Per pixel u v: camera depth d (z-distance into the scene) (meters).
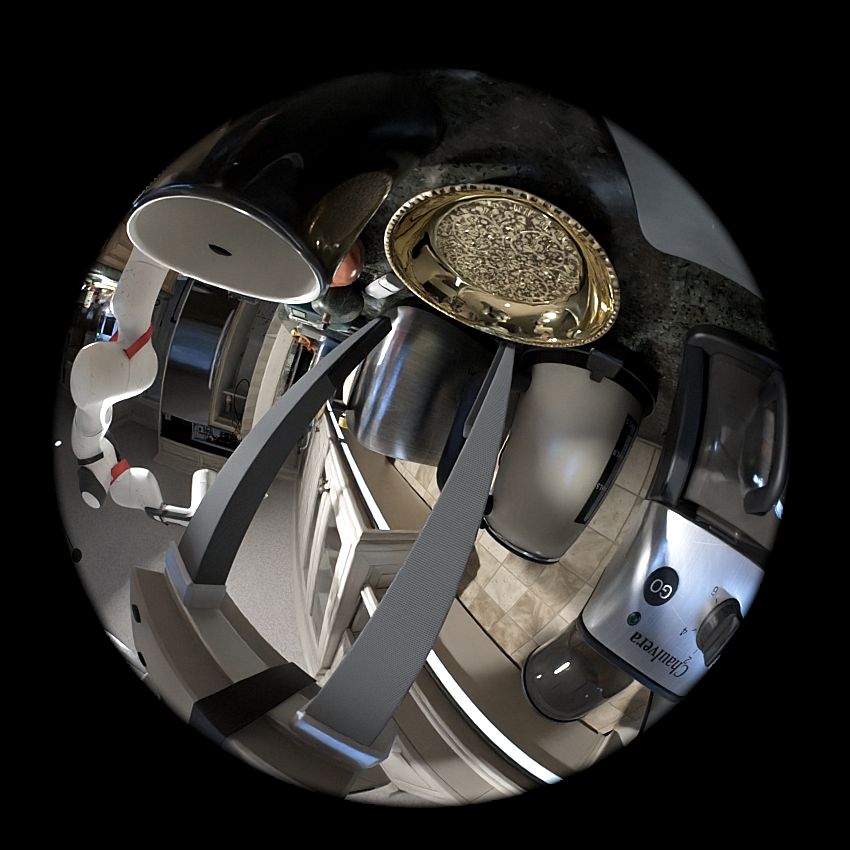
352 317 0.239
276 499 1.837
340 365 0.058
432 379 0.238
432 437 0.264
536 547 0.169
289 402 0.051
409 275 0.135
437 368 0.236
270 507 1.679
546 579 0.360
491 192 0.051
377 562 0.452
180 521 0.264
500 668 0.286
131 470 0.178
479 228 0.084
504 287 0.137
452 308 0.171
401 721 0.201
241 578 0.857
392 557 0.472
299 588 1.015
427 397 0.242
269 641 0.585
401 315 0.218
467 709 0.166
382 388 0.229
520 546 0.177
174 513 0.252
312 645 0.667
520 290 0.131
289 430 0.052
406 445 0.253
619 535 0.265
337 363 0.058
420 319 0.215
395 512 0.633
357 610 0.501
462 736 0.100
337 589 0.453
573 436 0.151
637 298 0.065
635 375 0.112
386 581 0.492
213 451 1.505
